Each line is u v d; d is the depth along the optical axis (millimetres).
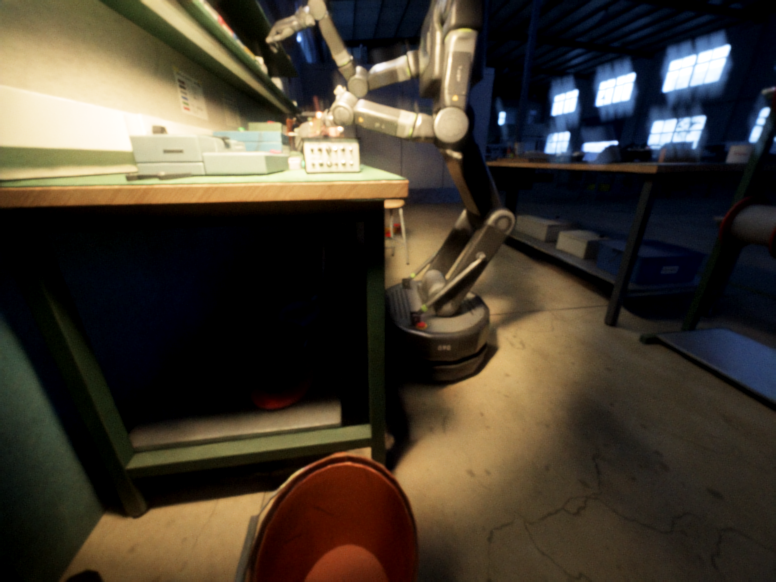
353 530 647
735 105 17025
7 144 473
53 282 522
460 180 1070
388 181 495
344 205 531
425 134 754
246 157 591
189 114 1101
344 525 644
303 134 851
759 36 15870
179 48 1015
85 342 579
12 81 514
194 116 1138
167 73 974
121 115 720
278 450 703
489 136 33424
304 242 1825
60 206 471
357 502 630
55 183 458
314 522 612
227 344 1072
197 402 816
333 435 734
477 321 1116
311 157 657
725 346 1253
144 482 719
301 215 527
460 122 731
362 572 612
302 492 584
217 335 1127
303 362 902
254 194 471
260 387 806
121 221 490
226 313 1288
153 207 490
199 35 843
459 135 738
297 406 800
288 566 556
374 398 688
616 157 1477
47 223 477
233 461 695
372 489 609
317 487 606
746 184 1140
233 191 466
